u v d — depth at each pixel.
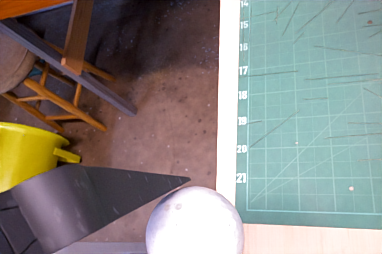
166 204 0.131
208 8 1.691
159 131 1.563
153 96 1.641
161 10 1.807
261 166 0.265
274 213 0.250
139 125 1.616
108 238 1.481
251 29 0.310
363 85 0.256
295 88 0.275
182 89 1.591
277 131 0.269
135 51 1.781
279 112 0.274
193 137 1.486
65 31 2.048
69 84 1.841
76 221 0.080
